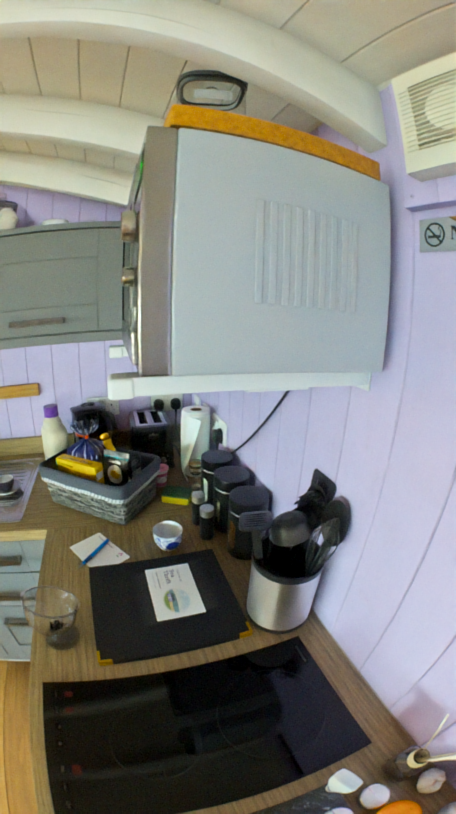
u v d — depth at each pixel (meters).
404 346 0.390
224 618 0.610
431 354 0.349
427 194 0.276
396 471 0.424
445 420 0.338
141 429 1.208
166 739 0.350
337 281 0.347
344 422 0.534
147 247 0.276
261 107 0.431
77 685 0.428
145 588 0.670
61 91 0.405
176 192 0.265
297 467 0.695
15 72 0.297
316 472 0.619
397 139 0.297
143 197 0.257
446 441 0.338
